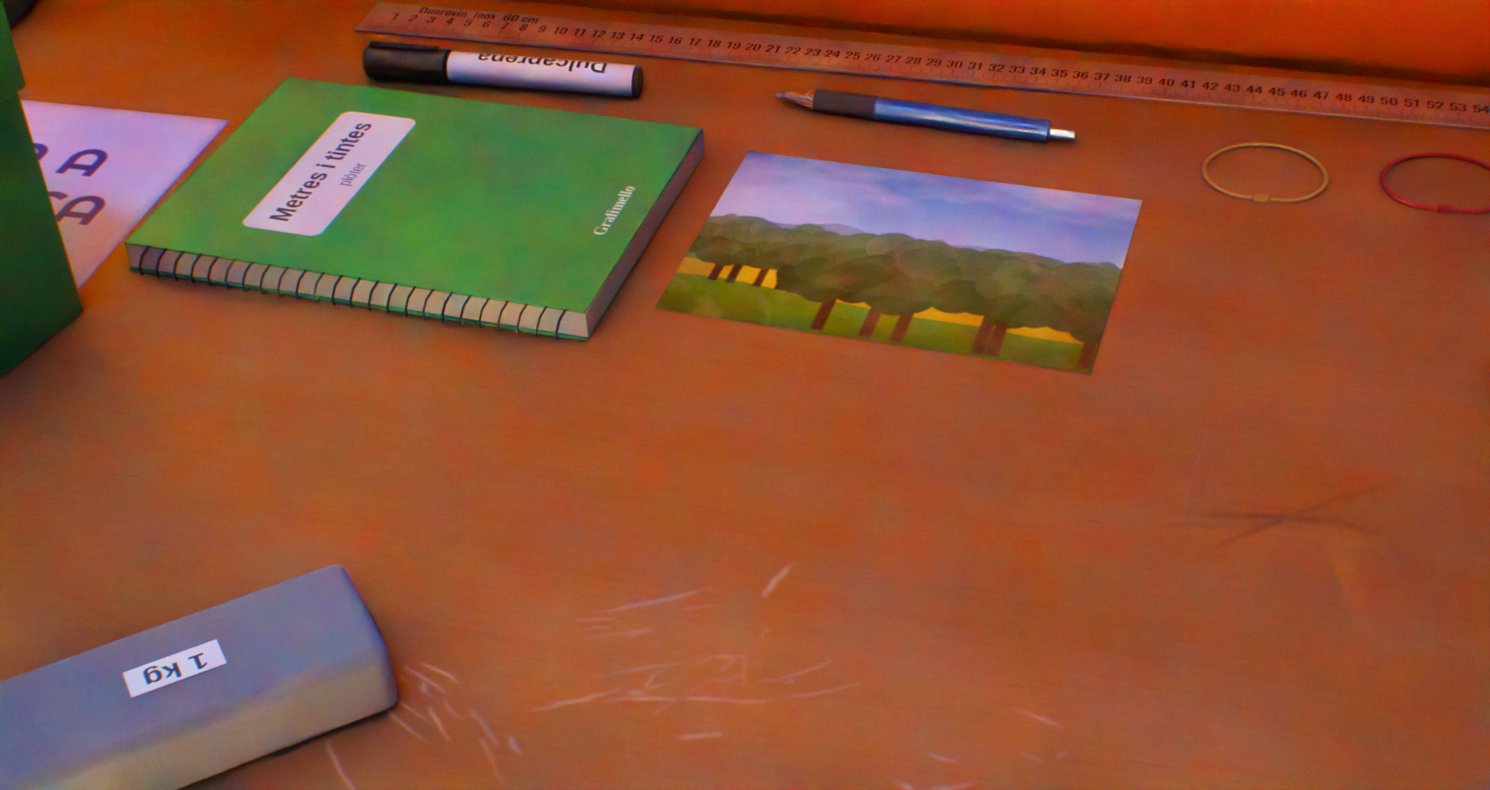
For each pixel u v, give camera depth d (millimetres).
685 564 697
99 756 602
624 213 851
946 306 810
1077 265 828
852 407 761
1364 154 886
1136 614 667
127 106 975
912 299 815
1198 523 701
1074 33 986
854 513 713
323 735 641
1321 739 620
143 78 997
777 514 715
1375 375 761
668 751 629
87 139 951
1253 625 660
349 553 710
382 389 785
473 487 735
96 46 1026
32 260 802
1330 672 642
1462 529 692
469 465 745
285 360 803
